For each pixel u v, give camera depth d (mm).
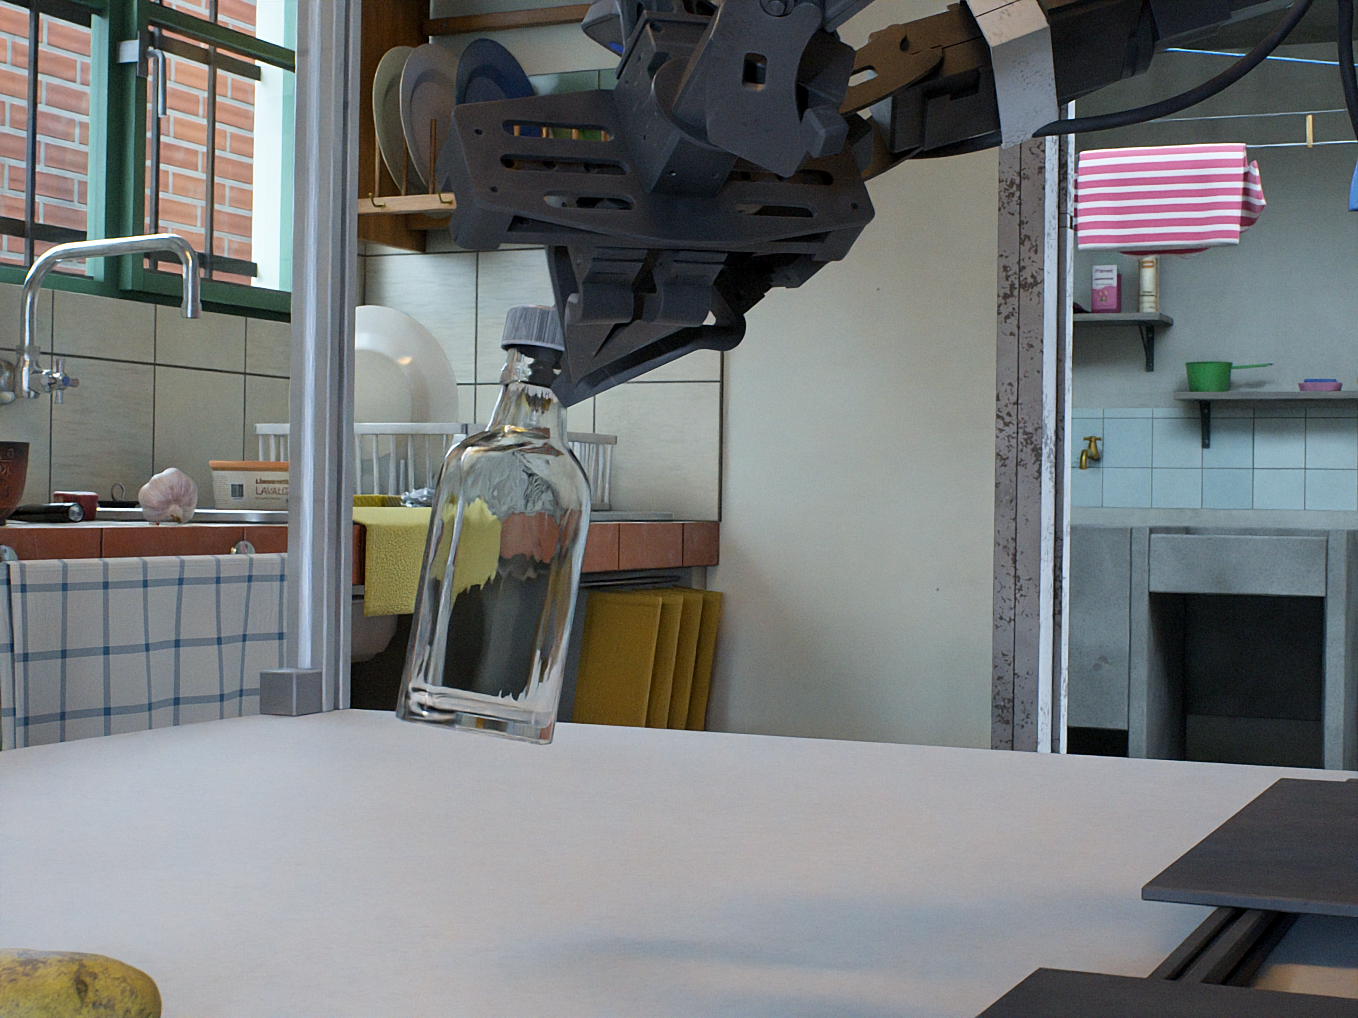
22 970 639
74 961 649
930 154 927
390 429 2626
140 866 998
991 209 2807
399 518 2206
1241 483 6139
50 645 1621
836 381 2897
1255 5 898
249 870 993
